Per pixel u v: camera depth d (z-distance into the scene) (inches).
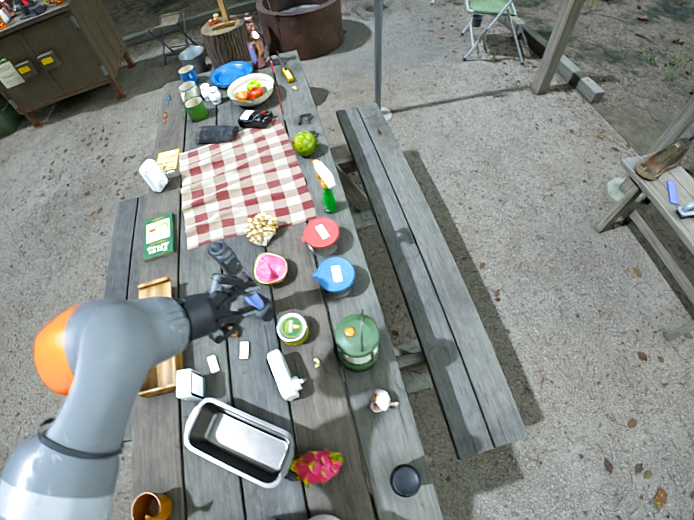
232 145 54.56
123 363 14.96
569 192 78.81
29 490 12.04
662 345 58.20
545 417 55.26
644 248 68.97
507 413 41.57
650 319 61.06
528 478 50.87
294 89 60.95
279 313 38.96
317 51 118.28
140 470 31.55
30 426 62.92
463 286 51.23
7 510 11.59
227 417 33.63
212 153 54.15
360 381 34.27
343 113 74.74
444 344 47.17
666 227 71.04
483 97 100.11
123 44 128.05
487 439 40.34
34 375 68.77
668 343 58.19
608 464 49.80
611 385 56.17
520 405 56.88
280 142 53.58
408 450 30.51
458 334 47.64
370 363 33.17
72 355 14.69
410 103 101.26
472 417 41.91
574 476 49.90
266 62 65.76
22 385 67.77
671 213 53.09
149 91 122.84
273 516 28.71
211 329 22.17
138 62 137.88
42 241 89.20
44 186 102.05
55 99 114.71
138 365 15.61
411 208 59.56
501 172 84.05
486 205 79.31
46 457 12.67
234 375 35.83
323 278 37.67
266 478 28.88
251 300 35.06
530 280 68.60
